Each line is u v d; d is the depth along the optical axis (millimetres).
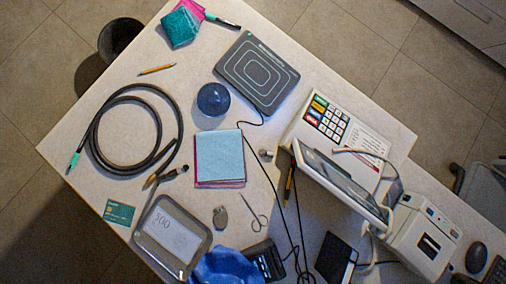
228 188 974
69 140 1010
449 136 1874
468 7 1791
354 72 1989
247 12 1157
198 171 978
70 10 2087
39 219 1704
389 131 1034
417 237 965
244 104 1055
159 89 1053
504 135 1880
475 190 1374
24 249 1658
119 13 2086
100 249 1666
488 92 1961
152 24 1137
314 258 918
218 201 962
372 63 2009
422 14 2119
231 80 1063
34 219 1704
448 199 1113
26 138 1834
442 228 977
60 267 1636
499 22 1725
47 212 1716
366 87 1960
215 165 984
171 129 1026
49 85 1932
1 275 1619
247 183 979
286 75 1071
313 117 1003
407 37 2067
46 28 2045
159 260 899
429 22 2102
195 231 932
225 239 930
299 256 919
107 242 1677
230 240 930
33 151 1812
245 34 1114
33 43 2013
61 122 1027
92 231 1691
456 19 1911
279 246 926
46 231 1687
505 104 1938
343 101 1063
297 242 930
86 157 995
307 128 985
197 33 1107
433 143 1861
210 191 971
